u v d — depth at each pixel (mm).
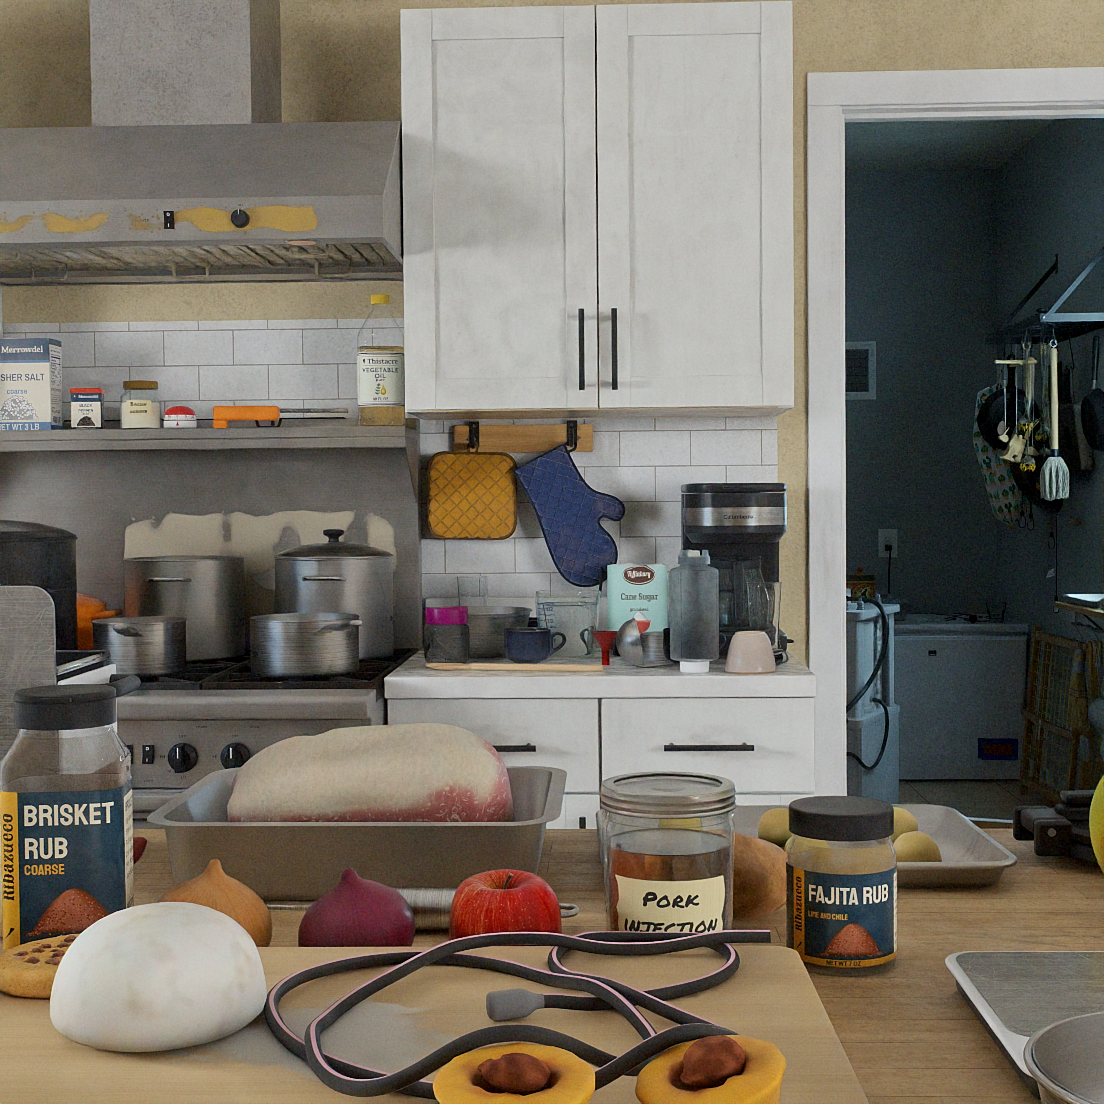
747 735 2743
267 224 2808
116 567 3310
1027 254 6706
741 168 3007
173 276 3214
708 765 2748
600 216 3012
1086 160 5866
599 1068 702
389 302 3179
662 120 3010
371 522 3286
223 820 1387
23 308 3396
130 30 3077
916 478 7286
